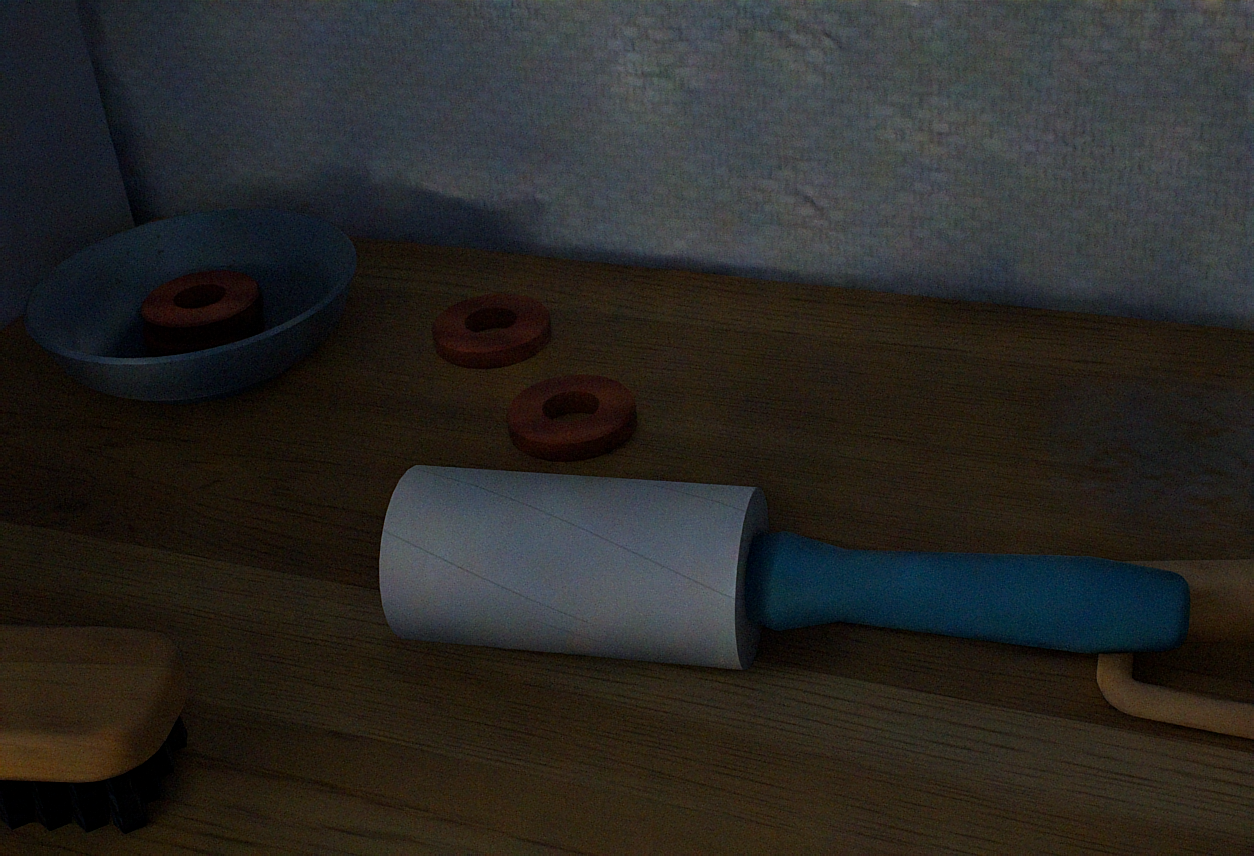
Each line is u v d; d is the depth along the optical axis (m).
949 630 0.458
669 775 0.451
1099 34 0.597
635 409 0.592
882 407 0.594
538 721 0.473
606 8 0.662
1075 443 0.565
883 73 0.635
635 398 0.613
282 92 0.741
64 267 0.670
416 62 0.707
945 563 0.458
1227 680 0.464
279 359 0.621
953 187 0.649
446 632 0.483
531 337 0.640
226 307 0.645
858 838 0.427
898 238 0.669
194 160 0.780
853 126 0.650
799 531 0.537
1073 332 0.626
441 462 0.588
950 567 0.456
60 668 0.452
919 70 0.629
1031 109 0.621
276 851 0.440
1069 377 0.600
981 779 0.440
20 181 0.722
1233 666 0.468
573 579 0.463
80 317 0.669
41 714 0.437
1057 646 0.452
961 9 0.611
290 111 0.745
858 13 0.626
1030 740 0.451
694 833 0.433
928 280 0.674
